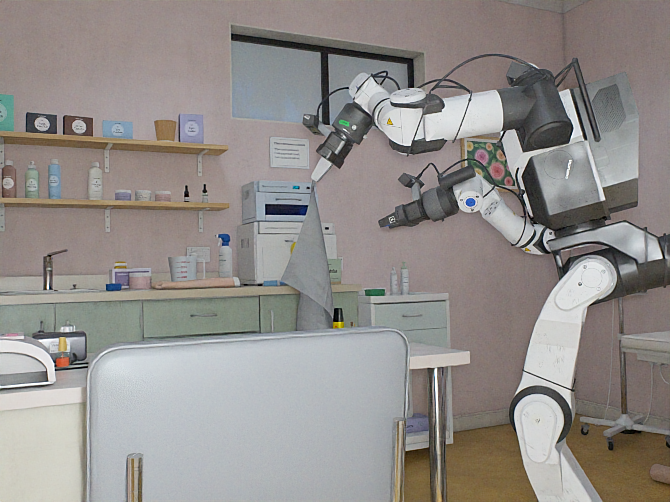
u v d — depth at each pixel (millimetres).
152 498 795
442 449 1588
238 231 3276
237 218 3328
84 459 1249
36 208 2927
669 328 3651
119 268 2979
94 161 3041
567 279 1504
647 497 2689
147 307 2636
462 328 3905
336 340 890
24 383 1205
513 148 1525
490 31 4078
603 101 1468
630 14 3867
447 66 3927
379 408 924
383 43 3739
